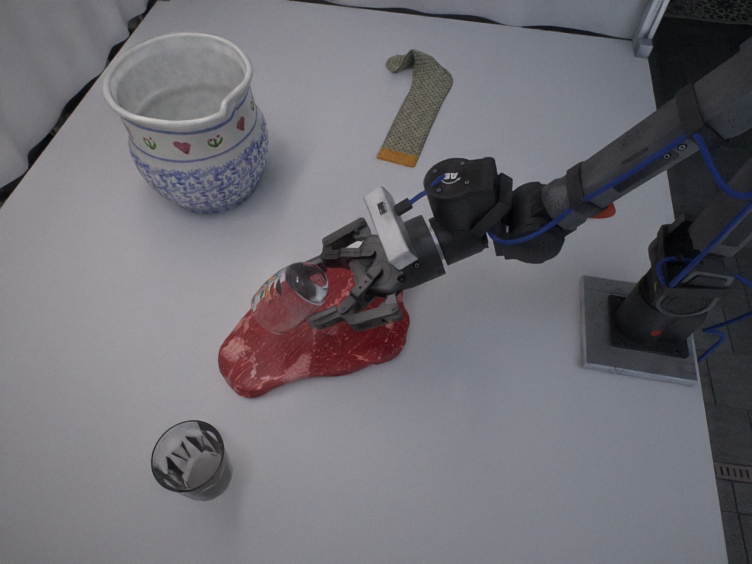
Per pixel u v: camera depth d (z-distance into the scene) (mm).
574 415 676
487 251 816
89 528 595
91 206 853
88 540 588
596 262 809
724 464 1550
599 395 692
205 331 733
